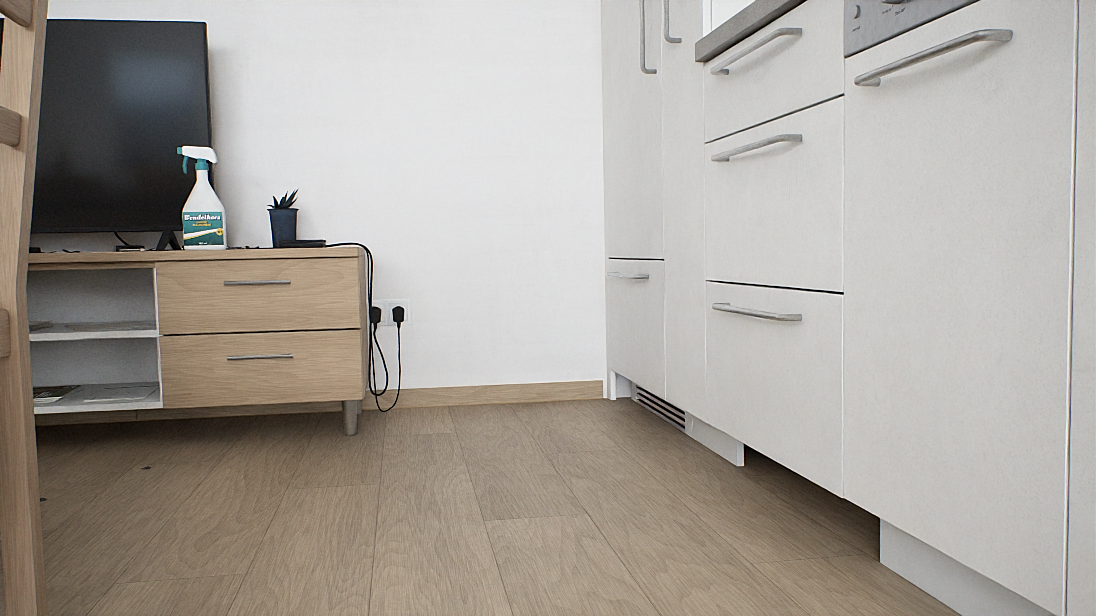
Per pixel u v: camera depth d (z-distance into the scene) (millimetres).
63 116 2360
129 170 2395
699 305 1940
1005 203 951
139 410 2632
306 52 2651
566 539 1480
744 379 1697
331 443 2267
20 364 1072
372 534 1528
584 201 2814
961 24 1015
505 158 2766
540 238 2799
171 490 1843
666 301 2181
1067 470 877
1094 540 842
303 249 2249
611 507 1658
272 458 2114
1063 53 862
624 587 1266
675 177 2080
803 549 1408
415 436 2332
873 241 1219
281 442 2292
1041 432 908
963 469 1037
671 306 2142
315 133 2670
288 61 2644
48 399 2279
